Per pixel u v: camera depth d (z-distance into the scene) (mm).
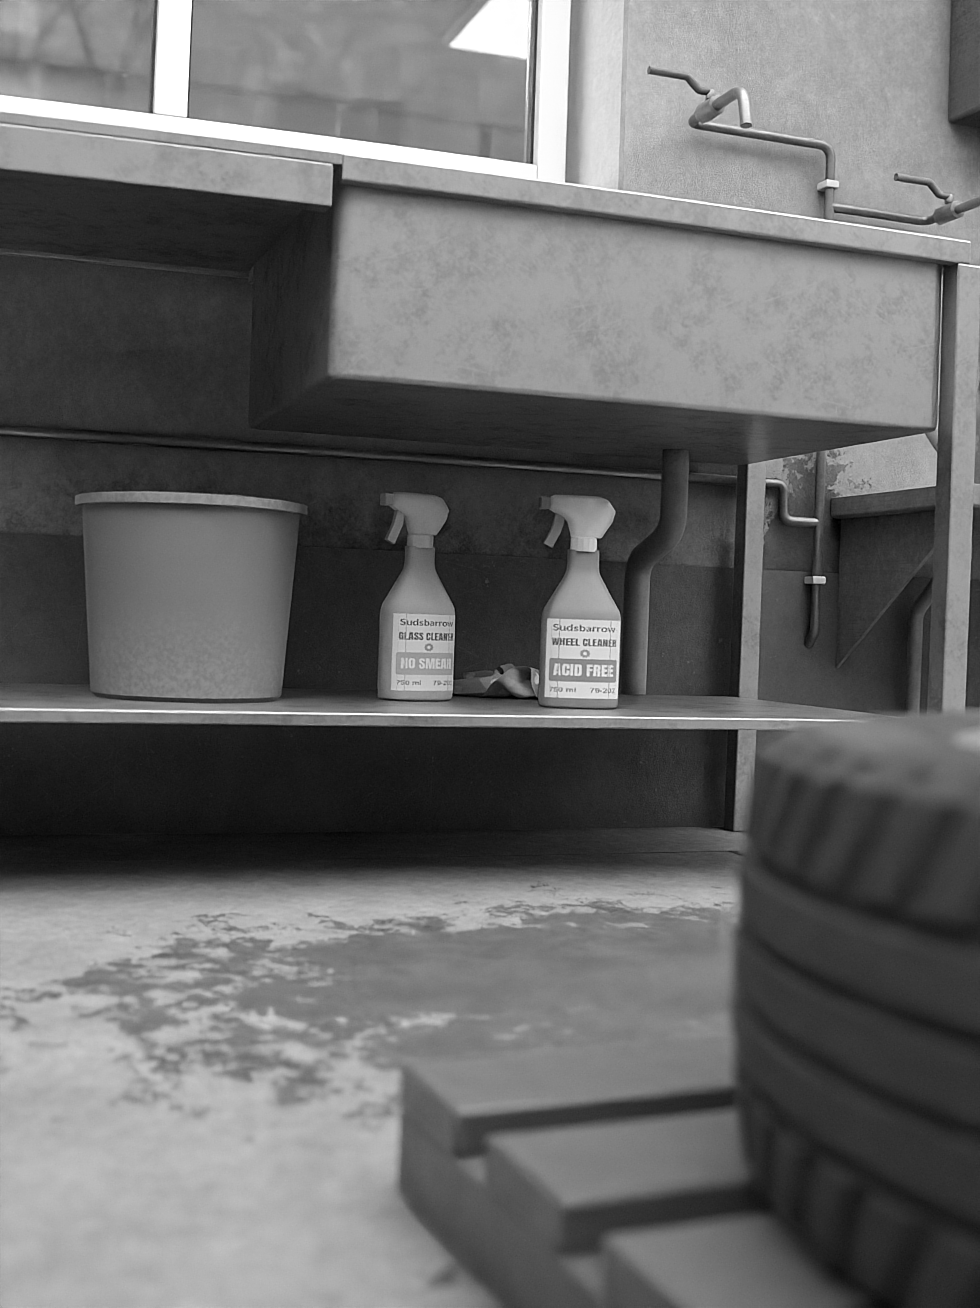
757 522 2415
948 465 1909
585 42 2552
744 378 1824
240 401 2206
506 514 2345
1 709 1558
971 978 481
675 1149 713
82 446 2135
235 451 2206
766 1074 600
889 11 2539
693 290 1798
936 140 2577
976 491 2199
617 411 1855
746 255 1819
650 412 1853
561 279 1743
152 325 2161
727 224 1788
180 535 1735
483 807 2345
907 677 2557
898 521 2378
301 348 1809
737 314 1818
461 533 2322
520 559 2351
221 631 1761
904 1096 515
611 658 1919
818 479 2492
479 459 2310
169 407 2173
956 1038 494
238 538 1760
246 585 1773
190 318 2178
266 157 1608
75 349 2127
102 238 1991
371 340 1673
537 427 2034
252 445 2196
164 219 1886
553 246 1738
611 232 1761
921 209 2572
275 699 1860
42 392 2114
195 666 1754
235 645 1773
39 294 2108
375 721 1689
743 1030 638
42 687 1982
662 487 2231
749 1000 627
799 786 602
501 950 1479
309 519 2245
